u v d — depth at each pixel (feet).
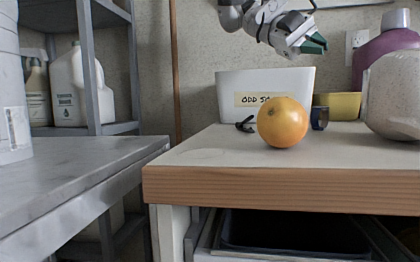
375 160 0.729
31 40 2.750
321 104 1.964
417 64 0.848
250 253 0.902
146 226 2.959
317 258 0.856
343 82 2.438
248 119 1.481
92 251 2.242
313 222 1.670
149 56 2.791
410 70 0.850
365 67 1.961
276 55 2.526
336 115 1.923
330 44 2.411
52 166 0.868
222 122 2.040
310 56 2.463
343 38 2.380
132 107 2.768
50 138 1.644
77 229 0.714
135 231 2.663
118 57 2.866
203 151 0.954
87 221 0.761
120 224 2.637
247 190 0.693
